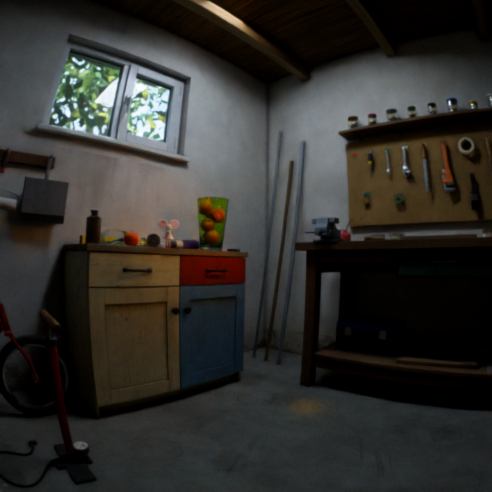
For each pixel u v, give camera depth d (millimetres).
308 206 2422
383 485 707
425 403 1266
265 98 2752
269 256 2664
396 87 1899
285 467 898
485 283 1459
